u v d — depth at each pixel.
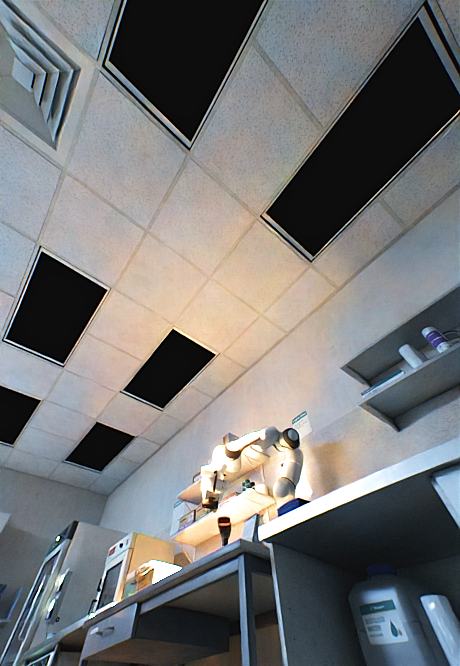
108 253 2.326
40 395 3.354
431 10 1.601
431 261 1.922
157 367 3.109
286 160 1.944
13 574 3.720
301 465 1.719
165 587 1.361
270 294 2.547
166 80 1.729
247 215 2.146
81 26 1.614
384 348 1.665
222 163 1.951
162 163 1.953
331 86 1.739
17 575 3.734
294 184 2.038
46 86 1.781
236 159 1.938
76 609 2.826
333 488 1.677
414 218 2.175
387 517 0.980
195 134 1.872
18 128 1.872
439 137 1.898
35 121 1.863
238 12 1.586
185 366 3.100
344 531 1.056
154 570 1.605
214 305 2.616
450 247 1.866
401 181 2.030
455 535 1.044
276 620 1.546
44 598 2.744
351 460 1.670
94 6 1.575
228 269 2.403
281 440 1.789
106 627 1.526
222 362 3.048
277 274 2.431
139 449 4.048
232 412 2.963
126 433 3.839
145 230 2.218
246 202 2.093
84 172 1.992
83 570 3.012
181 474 3.198
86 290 2.542
